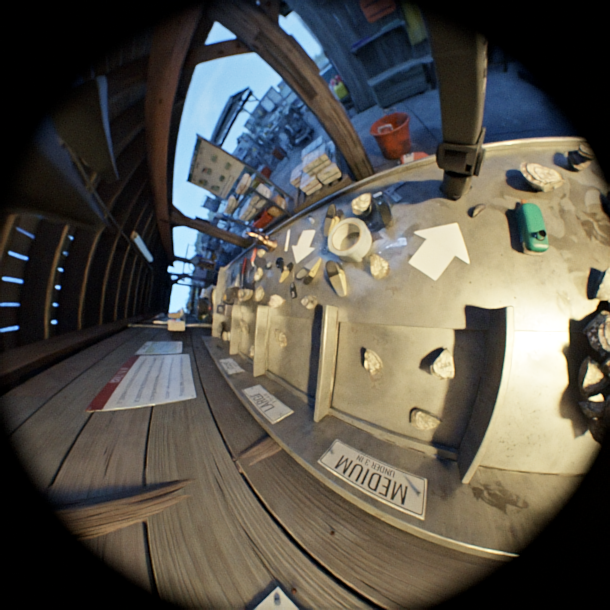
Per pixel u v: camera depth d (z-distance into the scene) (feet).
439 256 0.663
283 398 1.297
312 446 0.709
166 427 0.660
